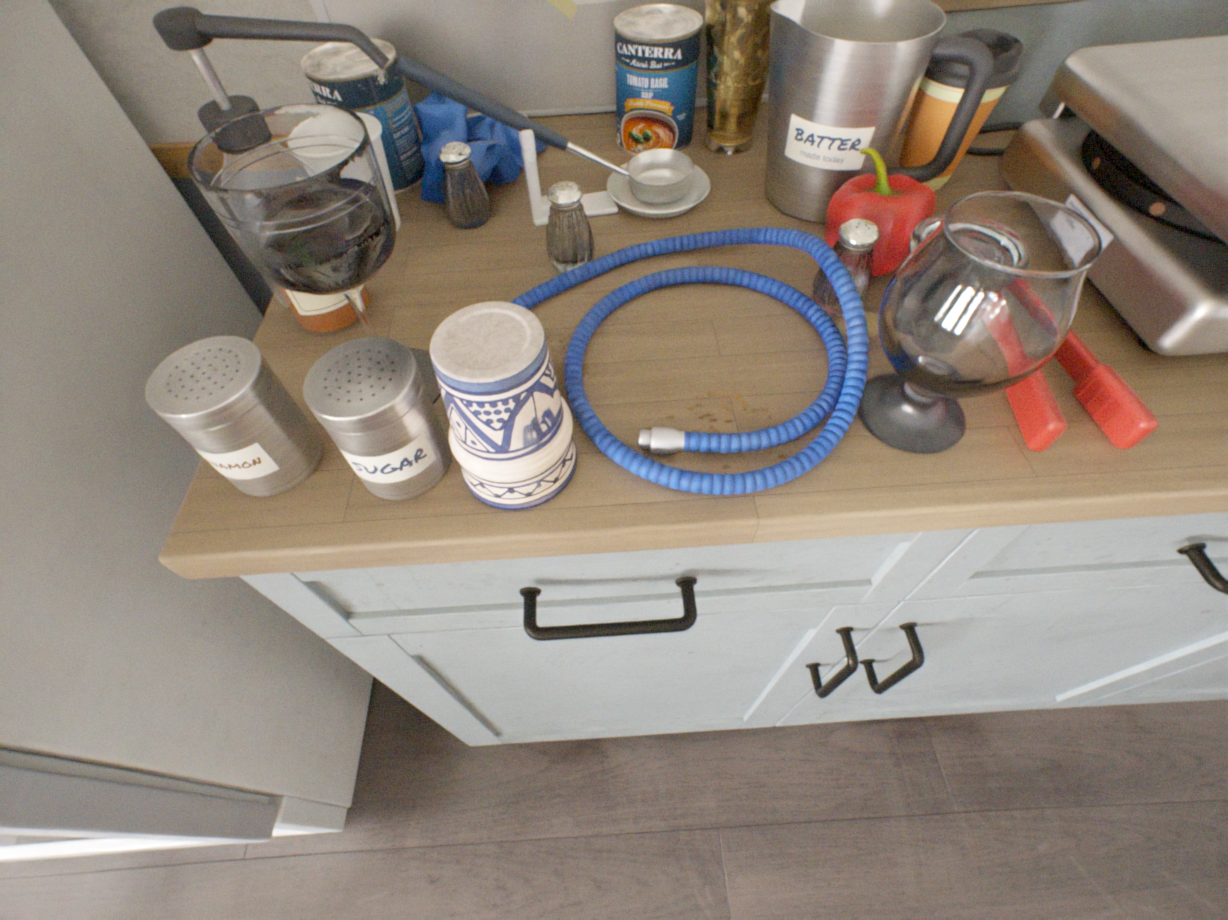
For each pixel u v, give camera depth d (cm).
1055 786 104.3
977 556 46.2
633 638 58.3
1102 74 44.6
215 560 36.9
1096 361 40.0
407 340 47.6
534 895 97.8
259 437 35.1
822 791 105.1
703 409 42.1
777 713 92.9
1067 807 102.5
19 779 47.9
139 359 62.5
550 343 46.7
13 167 50.6
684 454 39.8
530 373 30.1
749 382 43.5
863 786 105.3
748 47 53.8
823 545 43.1
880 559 47.6
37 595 50.0
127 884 101.1
